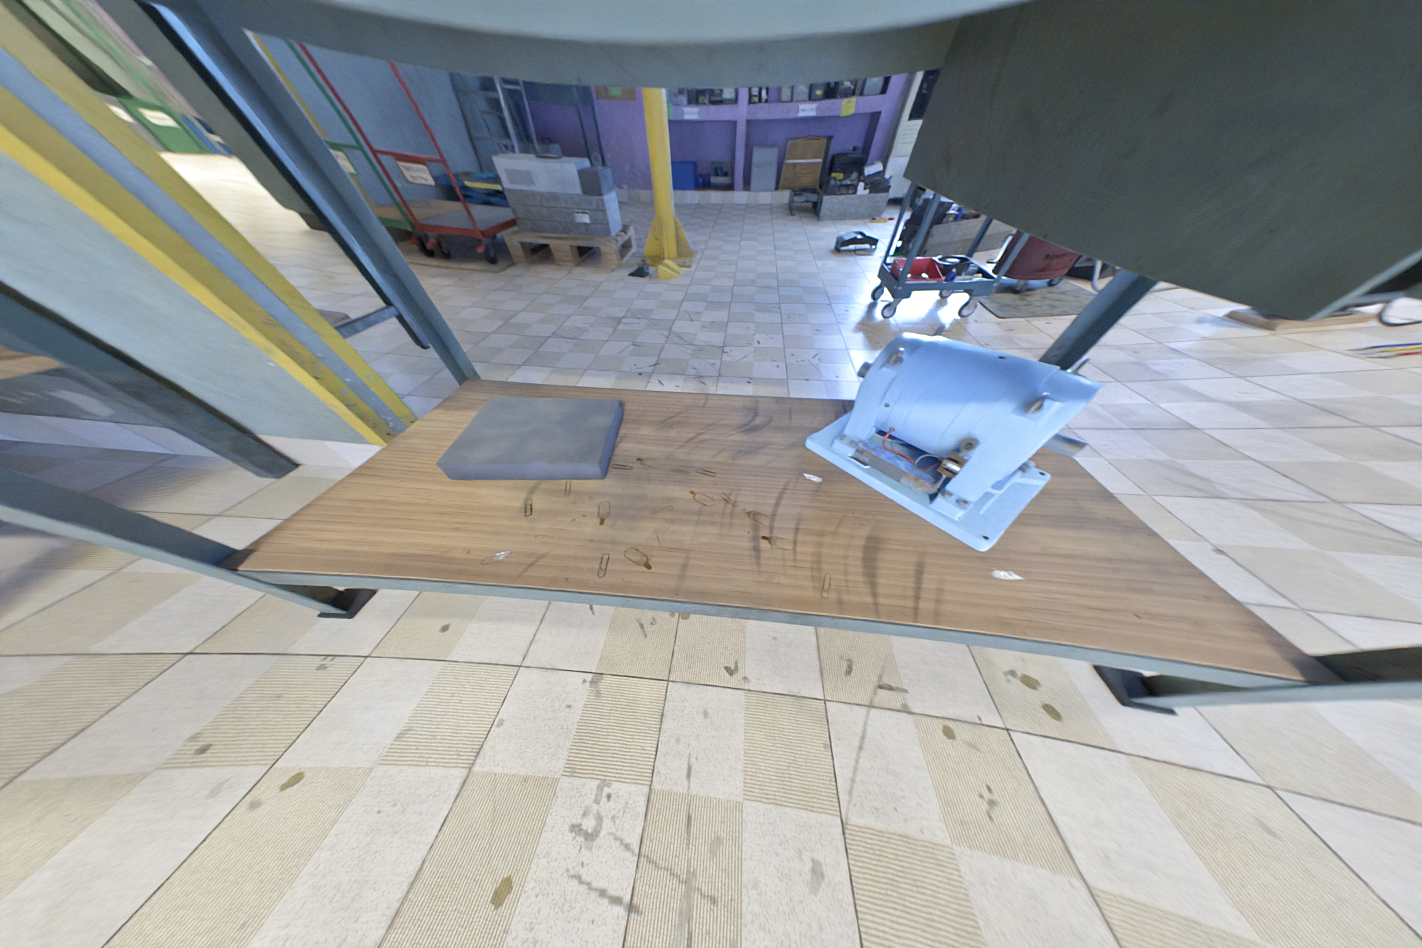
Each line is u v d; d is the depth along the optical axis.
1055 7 0.349
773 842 0.493
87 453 1.050
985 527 0.596
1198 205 0.220
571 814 0.514
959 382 0.550
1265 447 1.043
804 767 0.545
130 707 0.640
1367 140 0.179
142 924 0.492
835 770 0.543
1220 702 0.550
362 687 0.635
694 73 0.544
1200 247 0.215
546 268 2.413
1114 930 0.467
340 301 1.873
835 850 0.490
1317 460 1.004
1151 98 0.255
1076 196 0.287
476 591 0.572
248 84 0.630
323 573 0.574
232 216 2.766
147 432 0.993
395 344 1.573
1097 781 0.550
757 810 0.513
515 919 0.459
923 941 0.449
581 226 2.395
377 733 0.589
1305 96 0.197
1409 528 0.863
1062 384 0.501
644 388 1.343
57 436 1.045
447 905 0.470
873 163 3.189
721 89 3.757
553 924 0.455
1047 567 0.568
